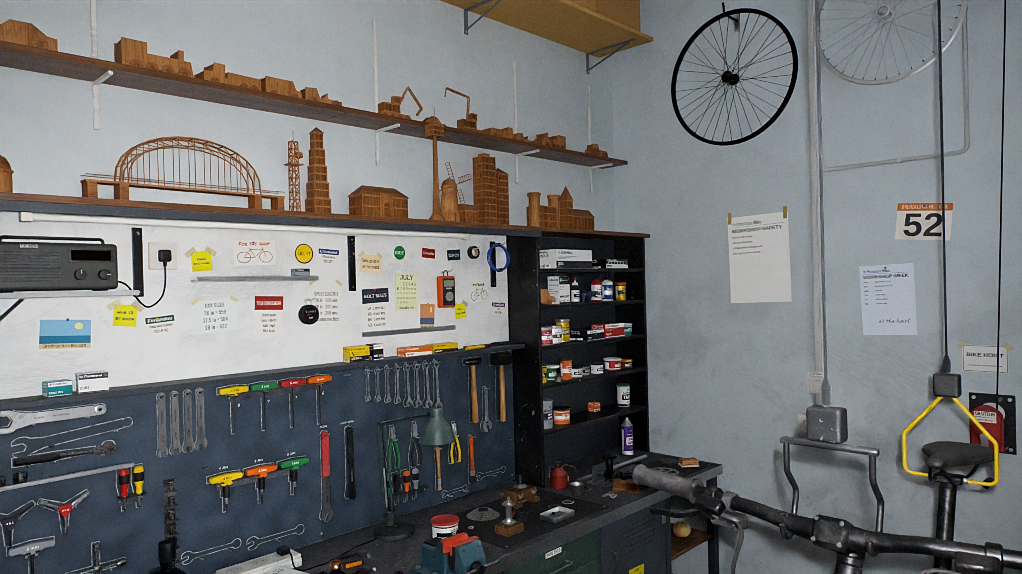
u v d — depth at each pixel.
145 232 2.121
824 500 3.126
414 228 2.583
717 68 3.445
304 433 2.472
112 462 2.030
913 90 2.843
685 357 3.603
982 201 2.686
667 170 3.655
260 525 2.350
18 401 1.811
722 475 3.472
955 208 2.749
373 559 2.356
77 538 1.963
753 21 3.311
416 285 2.864
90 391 1.941
